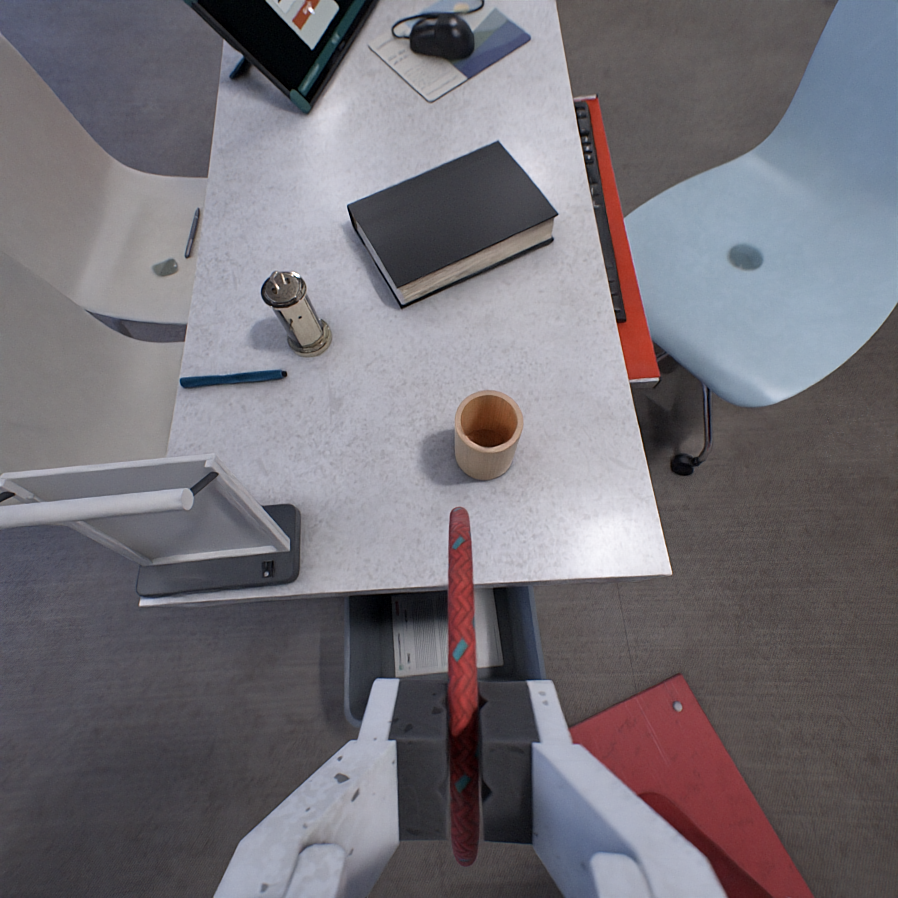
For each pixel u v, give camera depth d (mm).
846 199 902
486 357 596
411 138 736
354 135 744
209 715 1140
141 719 1145
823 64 836
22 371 752
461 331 611
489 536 516
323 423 573
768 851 1006
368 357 603
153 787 1097
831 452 1301
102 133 1854
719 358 842
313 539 523
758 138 1706
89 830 1078
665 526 1248
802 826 1029
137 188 1113
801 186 932
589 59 1892
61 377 807
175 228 1091
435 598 1199
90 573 1270
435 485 539
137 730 1137
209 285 653
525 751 75
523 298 625
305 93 754
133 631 1214
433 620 1181
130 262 1055
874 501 1252
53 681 1184
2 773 1125
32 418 753
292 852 58
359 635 978
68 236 1007
